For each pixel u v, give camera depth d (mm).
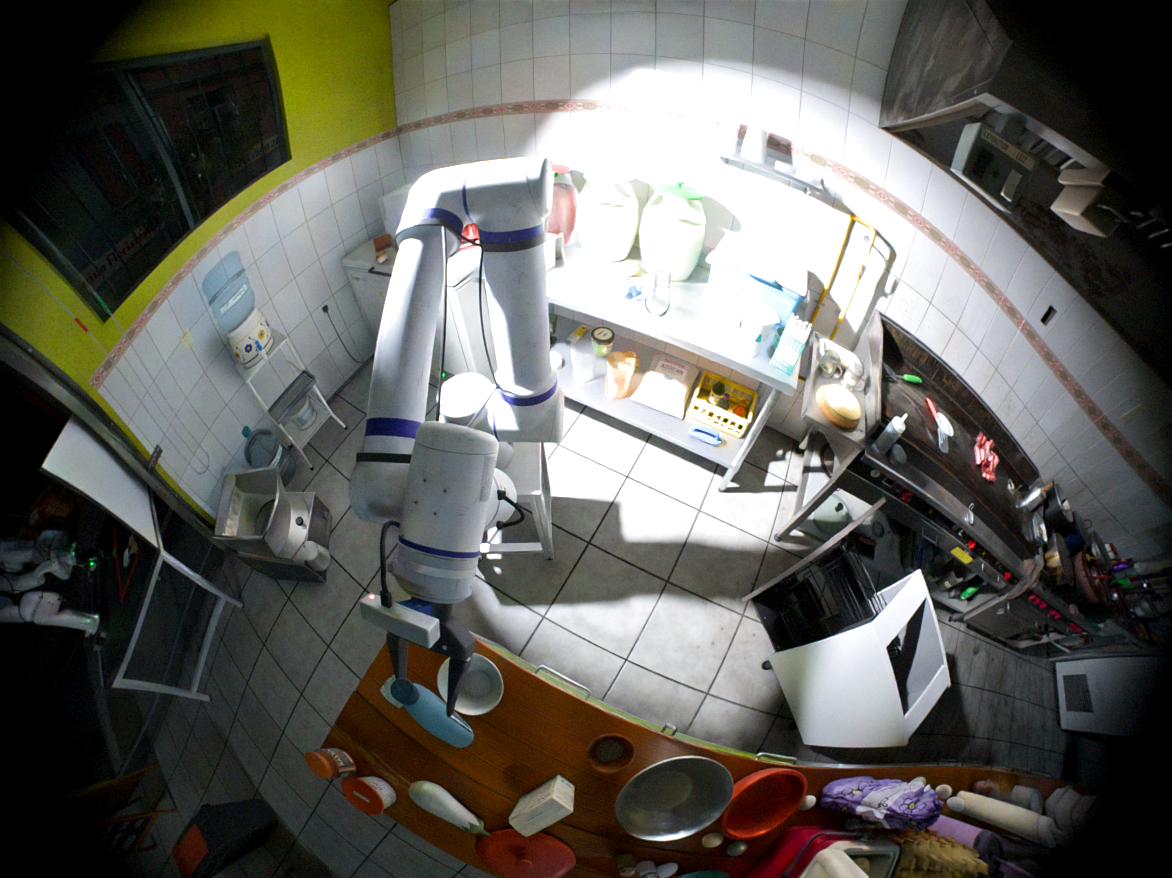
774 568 1633
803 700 1020
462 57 947
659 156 1232
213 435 1375
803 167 928
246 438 1661
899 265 956
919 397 1052
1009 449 833
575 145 1344
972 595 1107
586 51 835
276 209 1143
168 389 910
